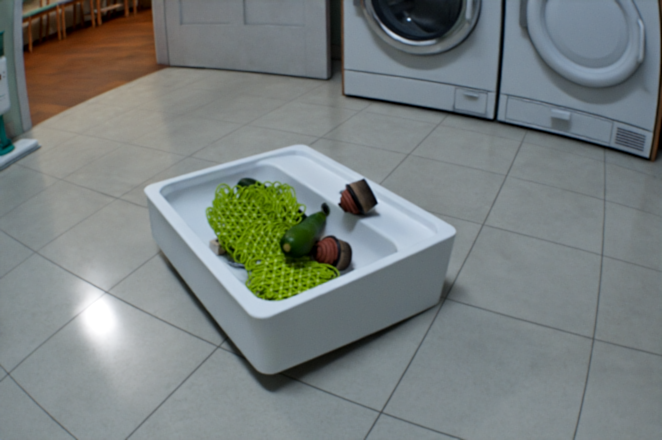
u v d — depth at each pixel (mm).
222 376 793
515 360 805
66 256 1083
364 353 837
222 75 2395
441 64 1764
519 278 999
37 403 703
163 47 2642
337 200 997
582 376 757
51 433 653
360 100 1989
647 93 1413
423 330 881
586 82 1488
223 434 692
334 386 776
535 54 1575
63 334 859
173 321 905
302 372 802
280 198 1015
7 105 1531
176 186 1050
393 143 1604
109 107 2061
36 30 4486
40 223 1216
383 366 810
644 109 1448
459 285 987
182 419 712
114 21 5013
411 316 914
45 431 653
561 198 1290
